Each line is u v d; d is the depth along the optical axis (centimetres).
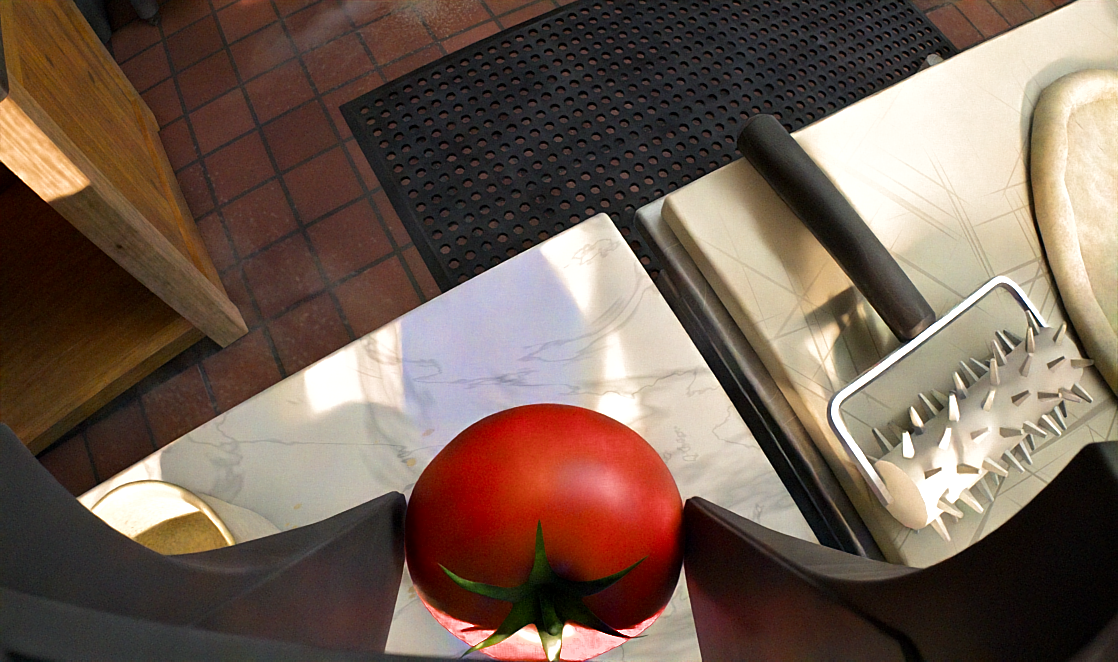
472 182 140.0
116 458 118.8
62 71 86.7
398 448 30.2
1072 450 30.6
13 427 108.8
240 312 129.6
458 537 12.1
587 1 157.2
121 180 95.4
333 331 128.7
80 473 117.3
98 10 146.6
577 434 12.7
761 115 33.8
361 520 11.1
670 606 28.2
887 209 35.0
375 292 131.5
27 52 72.4
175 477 29.4
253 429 30.3
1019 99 38.4
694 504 13.5
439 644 27.4
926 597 5.3
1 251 121.4
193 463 29.6
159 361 115.7
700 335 36.8
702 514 12.7
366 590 11.2
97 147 89.7
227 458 29.8
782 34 156.1
